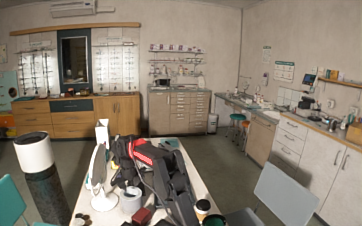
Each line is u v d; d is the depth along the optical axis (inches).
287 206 33.68
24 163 36.11
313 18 73.48
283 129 77.91
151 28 125.72
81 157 102.81
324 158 55.91
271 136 86.77
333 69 67.60
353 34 54.82
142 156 21.44
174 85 140.04
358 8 49.60
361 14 49.07
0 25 96.36
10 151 99.25
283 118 77.72
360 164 41.81
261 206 69.26
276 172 38.19
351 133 46.45
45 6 102.38
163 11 123.56
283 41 97.35
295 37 87.71
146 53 130.60
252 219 41.84
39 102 107.59
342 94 64.32
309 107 73.87
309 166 62.74
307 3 74.80
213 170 96.71
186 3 124.98
